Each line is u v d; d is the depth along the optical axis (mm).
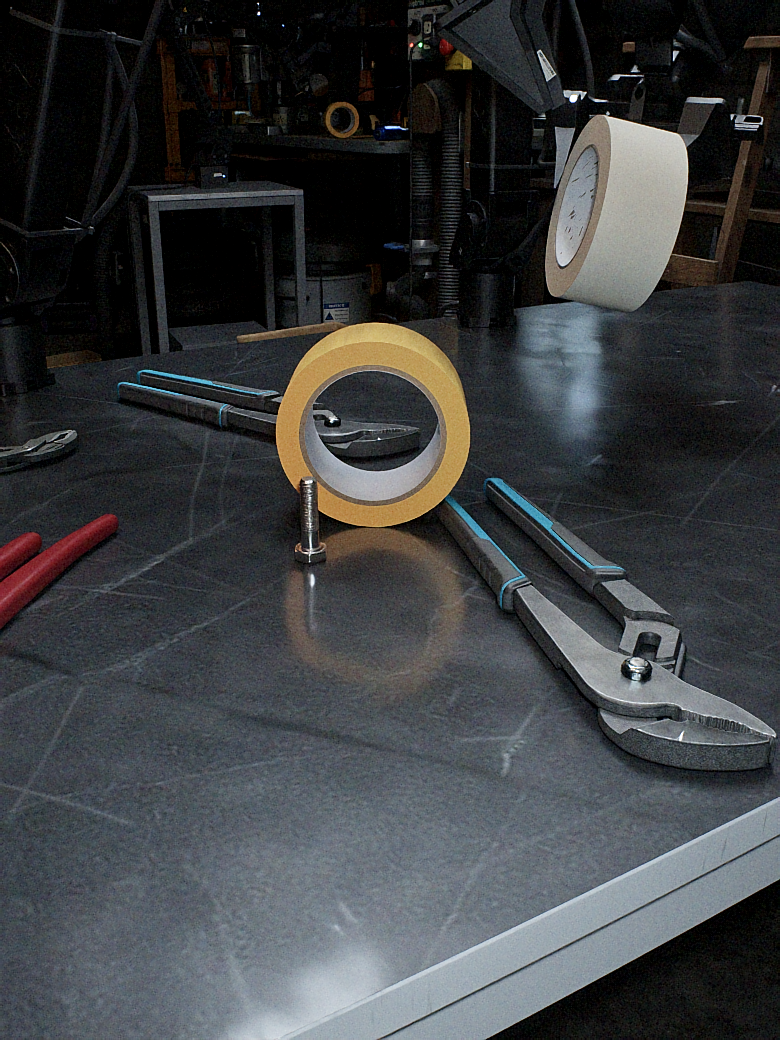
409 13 2782
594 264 630
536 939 322
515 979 341
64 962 300
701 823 358
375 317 4166
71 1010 284
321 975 296
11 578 512
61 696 436
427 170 2889
